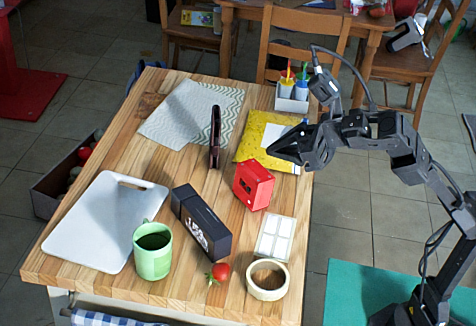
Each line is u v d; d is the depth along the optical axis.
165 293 1.096
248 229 1.260
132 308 1.200
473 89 3.787
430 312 1.172
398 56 3.061
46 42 3.692
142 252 1.058
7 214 2.423
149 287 1.103
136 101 1.631
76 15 4.064
